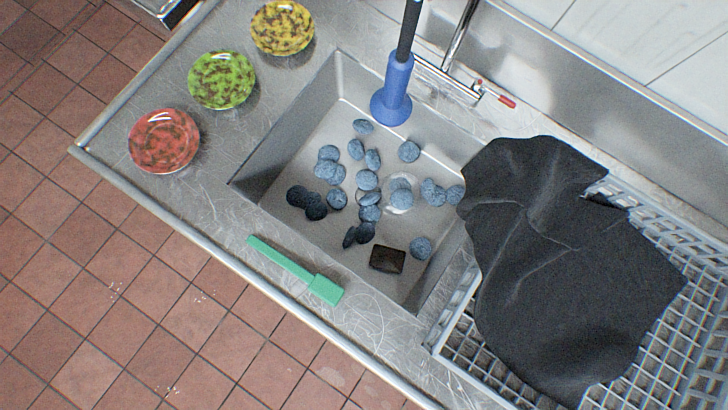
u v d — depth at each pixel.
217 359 1.536
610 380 0.706
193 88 0.827
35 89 1.752
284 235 0.795
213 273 1.609
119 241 1.620
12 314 1.537
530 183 0.728
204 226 0.791
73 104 1.744
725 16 0.531
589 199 0.826
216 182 0.813
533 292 0.776
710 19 0.545
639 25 0.610
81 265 1.593
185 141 0.810
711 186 0.770
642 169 0.847
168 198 0.800
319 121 1.113
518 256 0.789
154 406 1.488
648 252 0.806
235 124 0.844
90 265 1.592
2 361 1.500
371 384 1.543
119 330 1.542
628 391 0.747
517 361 0.744
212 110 0.849
